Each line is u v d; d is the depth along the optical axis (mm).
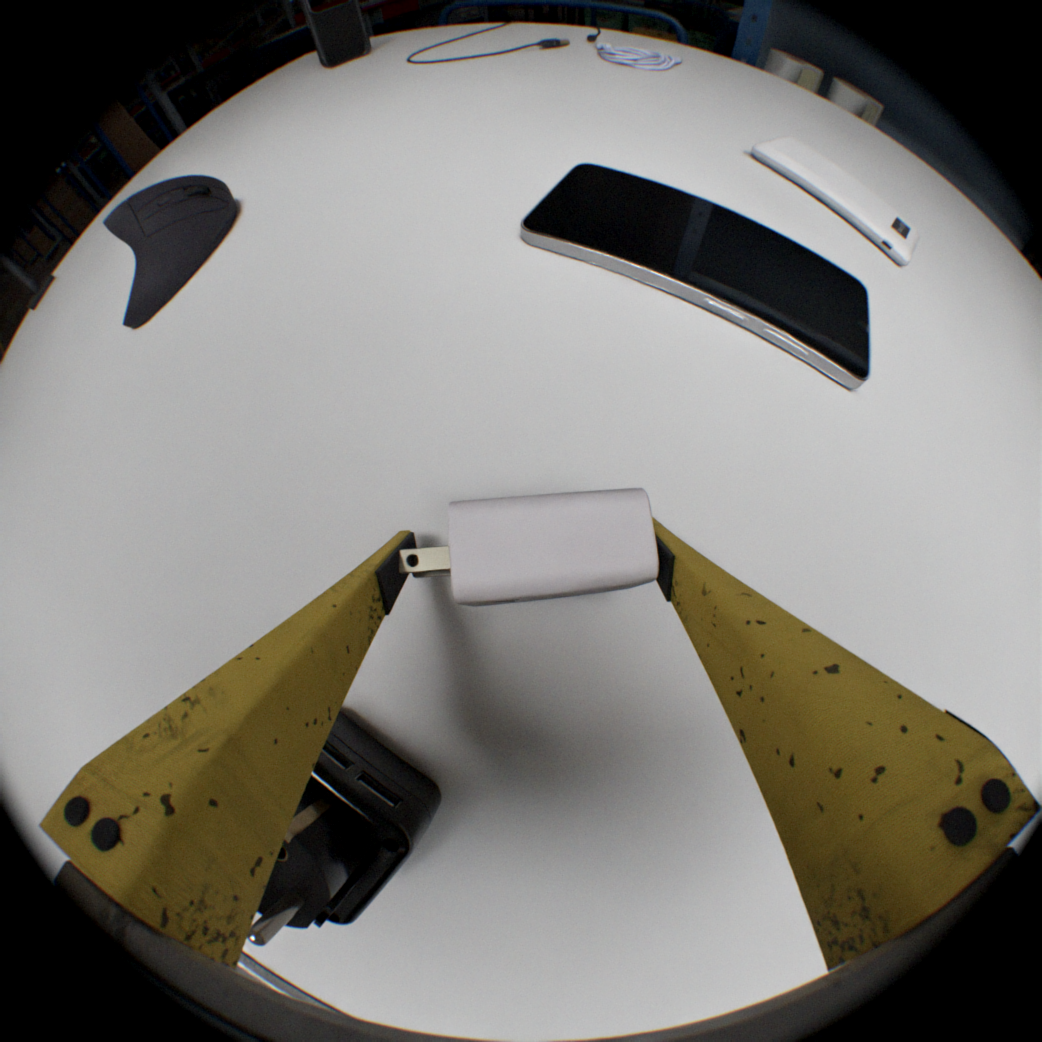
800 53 317
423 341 146
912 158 225
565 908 98
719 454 131
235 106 304
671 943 91
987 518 119
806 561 122
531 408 138
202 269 174
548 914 98
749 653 51
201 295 167
